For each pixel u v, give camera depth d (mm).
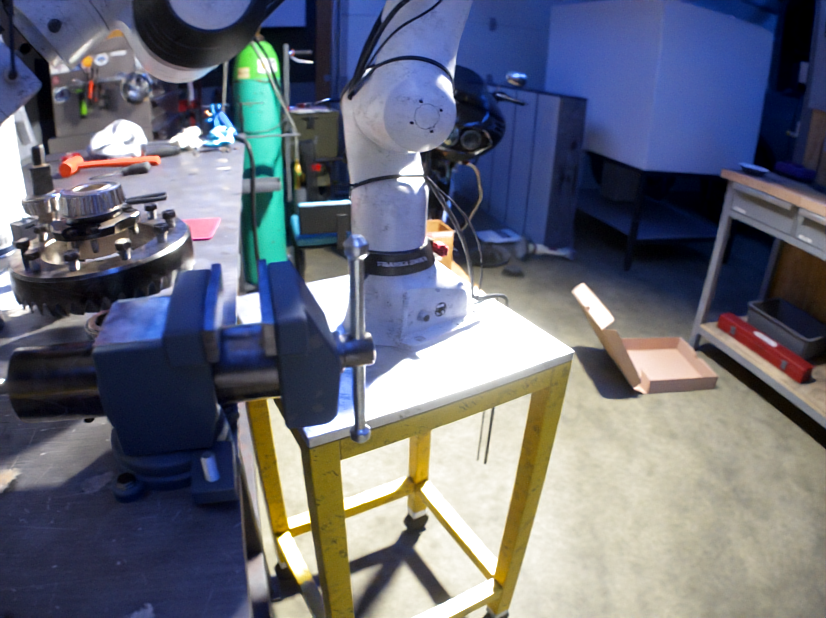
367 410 629
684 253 3721
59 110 2055
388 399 651
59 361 325
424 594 1217
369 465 1646
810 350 1966
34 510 316
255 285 2717
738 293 3076
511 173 3823
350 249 370
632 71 2916
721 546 1325
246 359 363
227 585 292
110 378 316
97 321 543
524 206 3697
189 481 364
